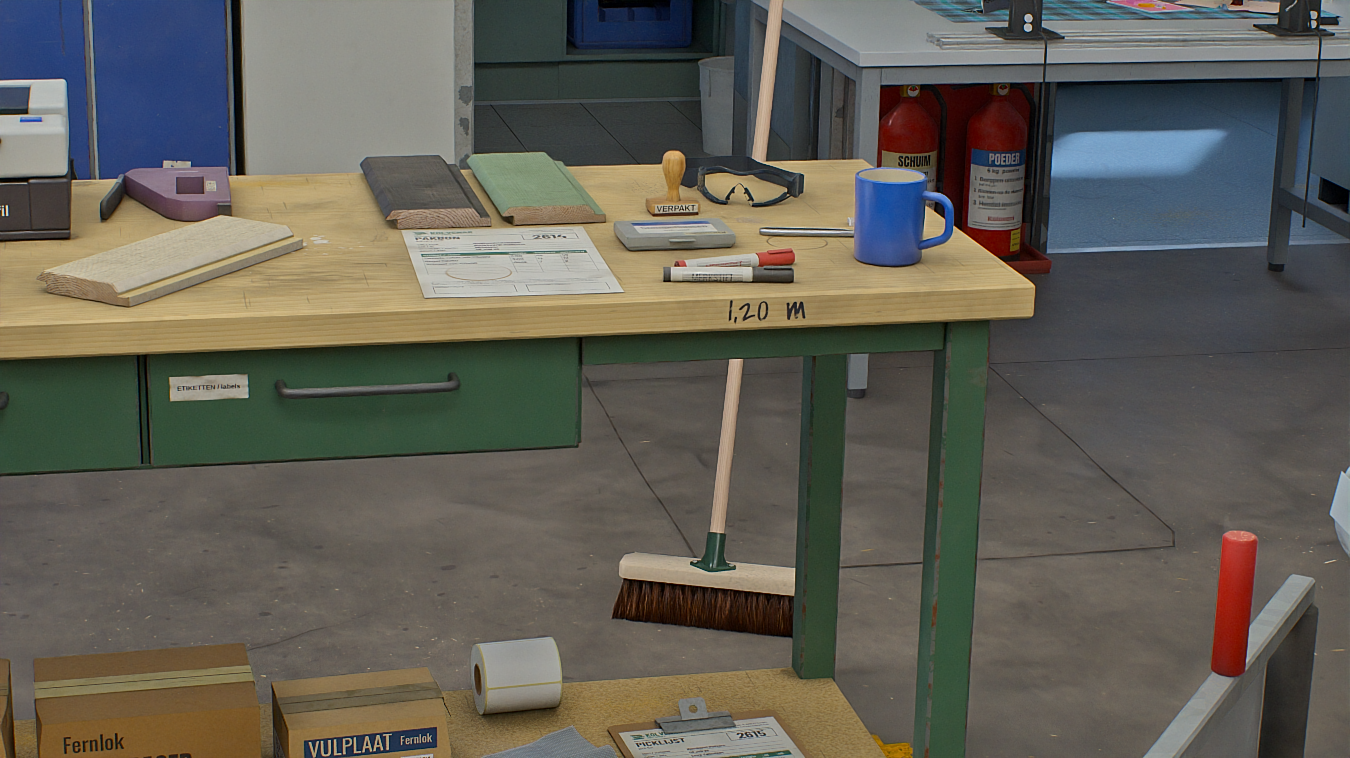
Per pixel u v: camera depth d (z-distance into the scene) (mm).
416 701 3130
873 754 3246
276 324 2585
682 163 3011
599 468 4905
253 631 4096
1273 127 8339
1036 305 6127
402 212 2924
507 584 4317
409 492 4750
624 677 3953
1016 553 4510
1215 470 4971
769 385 5451
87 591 4244
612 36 8506
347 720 3075
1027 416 5280
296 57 5512
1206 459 5035
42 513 4598
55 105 2884
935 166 6334
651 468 4912
